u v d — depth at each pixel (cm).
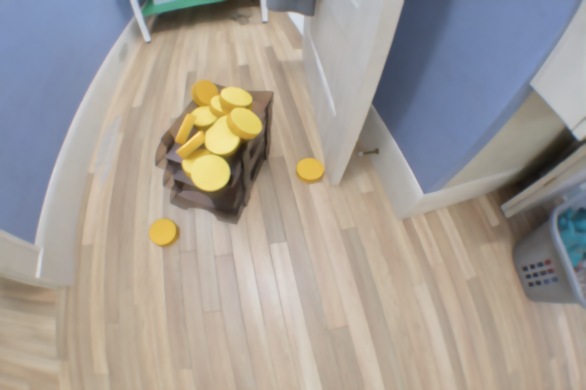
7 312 52.9
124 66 138.1
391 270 70.3
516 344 48.7
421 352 53.8
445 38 45.1
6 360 41.1
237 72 129.9
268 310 64.4
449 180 61.2
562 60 22.1
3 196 46.7
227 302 65.6
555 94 25.1
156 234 74.8
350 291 67.2
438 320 59.2
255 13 182.4
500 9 28.9
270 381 51.7
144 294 65.6
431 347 54.3
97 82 106.3
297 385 50.8
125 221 80.1
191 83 125.3
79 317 58.1
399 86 68.6
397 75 68.1
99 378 46.8
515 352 47.0
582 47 17.9
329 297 66.4
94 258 71.1
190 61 138.9
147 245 75.4
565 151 72.9
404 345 55.9
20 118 56.4
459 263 69.5
